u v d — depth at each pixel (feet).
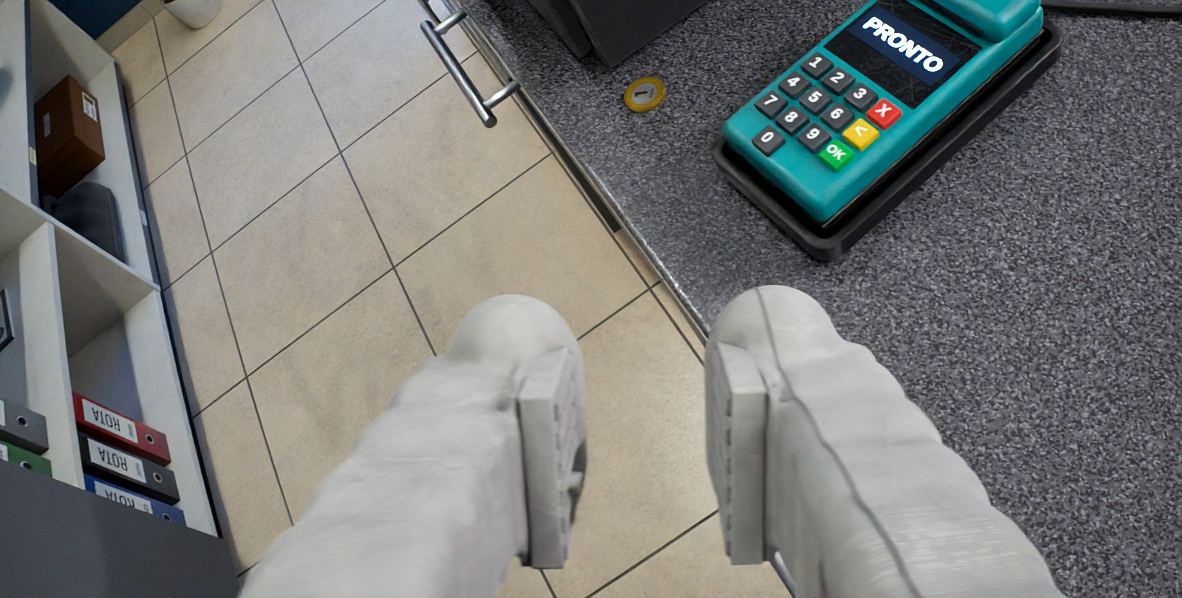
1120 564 1.128
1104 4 1.505
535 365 0.522
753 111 1.539
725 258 1.599
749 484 0.473
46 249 5.471
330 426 5.646
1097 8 1.511
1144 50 1.455
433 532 0.342
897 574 0.289
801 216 1.515
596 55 1.956
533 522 0.487
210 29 8.540
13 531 3.661
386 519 0.353
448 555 0.335
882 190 1.498
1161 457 1.166
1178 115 1.378
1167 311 1.251
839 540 0.324
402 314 5.839
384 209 6.352
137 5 8.999
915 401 1.351
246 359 6.214
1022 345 1.322
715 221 1.642
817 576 0.362
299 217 6.675
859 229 1.458
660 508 4.578
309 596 0.297
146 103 8.388
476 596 0.379
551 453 0.477
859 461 0.376
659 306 5.131
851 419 0.426
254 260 6.657
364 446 0.434
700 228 1.648
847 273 1.494
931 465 0.366
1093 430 1.223
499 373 0.528
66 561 3.852
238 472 5.771
